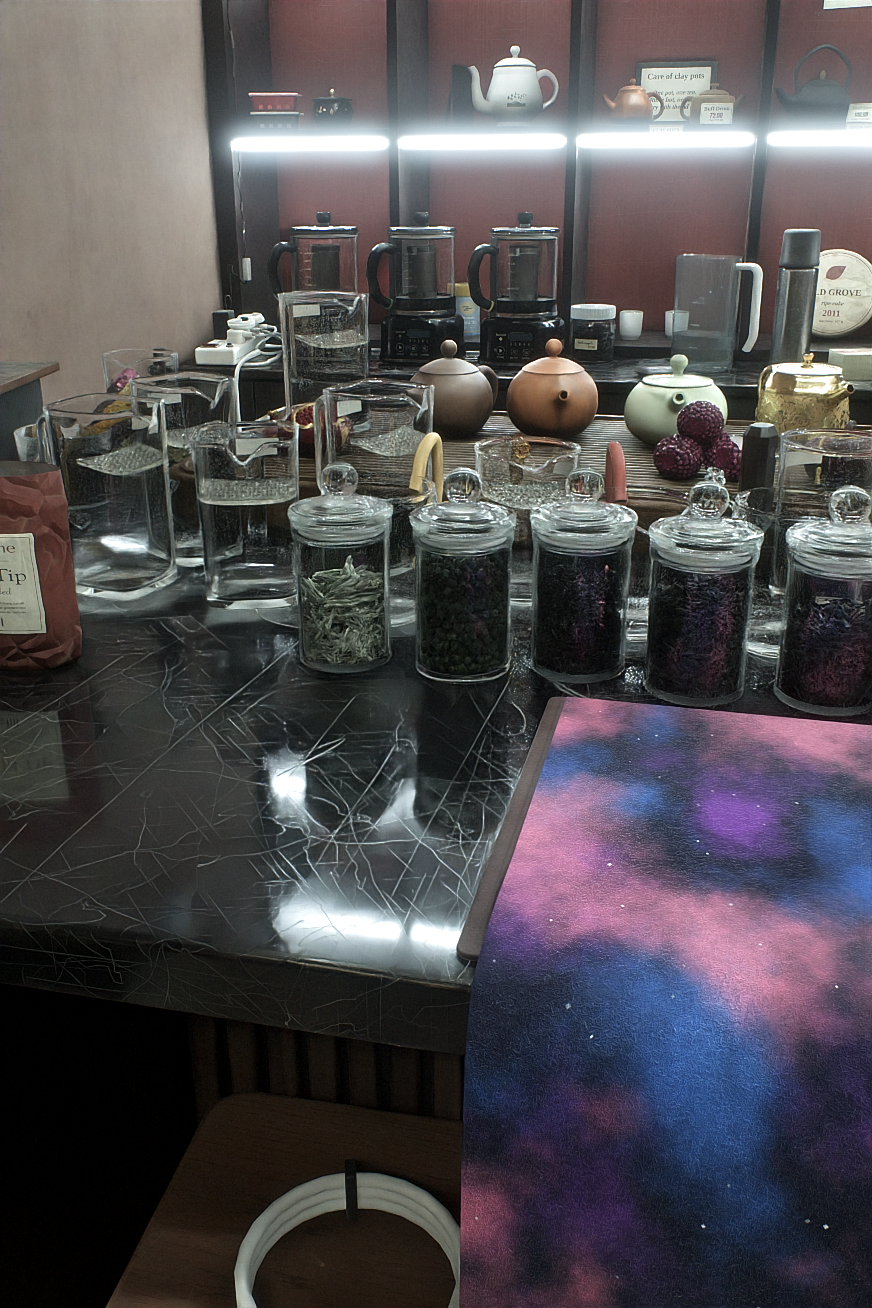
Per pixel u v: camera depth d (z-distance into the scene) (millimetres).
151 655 831
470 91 2598
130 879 569
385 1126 795
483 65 2635
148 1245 708
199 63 2478
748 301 2434
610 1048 475
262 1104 814
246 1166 764
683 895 540
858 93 2489
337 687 778
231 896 555
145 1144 978
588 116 2549
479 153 2704
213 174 2589
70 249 2051
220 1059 1032
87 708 750
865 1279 476
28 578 777
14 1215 785
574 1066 478
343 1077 1020
